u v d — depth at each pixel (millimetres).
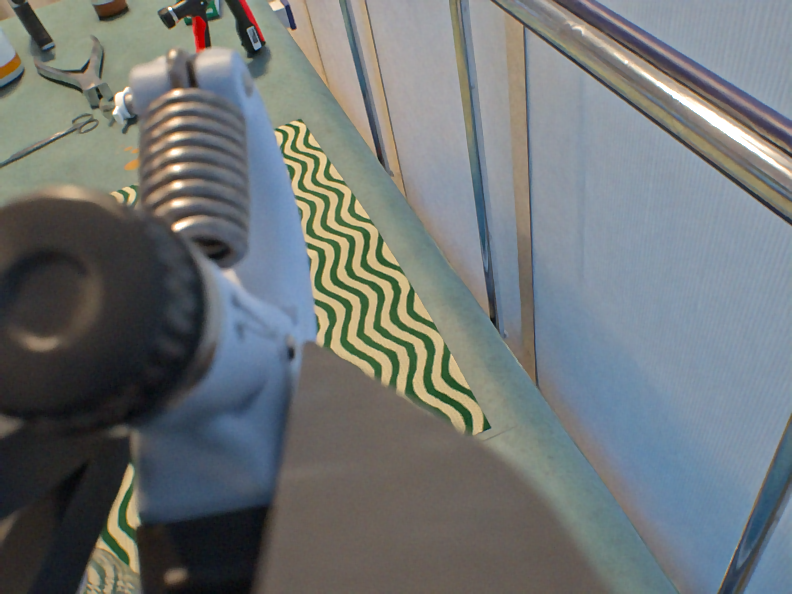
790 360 506
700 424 676
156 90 114
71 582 86
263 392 93
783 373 520
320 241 665
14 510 76
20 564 81
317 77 918
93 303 57
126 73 990
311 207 703
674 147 536
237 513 87
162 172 101
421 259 627
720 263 541
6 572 80
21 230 59
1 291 58
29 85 1019
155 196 100
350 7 882
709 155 309
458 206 1181
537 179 811
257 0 1093
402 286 605
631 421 837
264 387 93
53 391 56
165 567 87
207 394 73
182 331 60
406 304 590
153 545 88
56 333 57
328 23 1596
